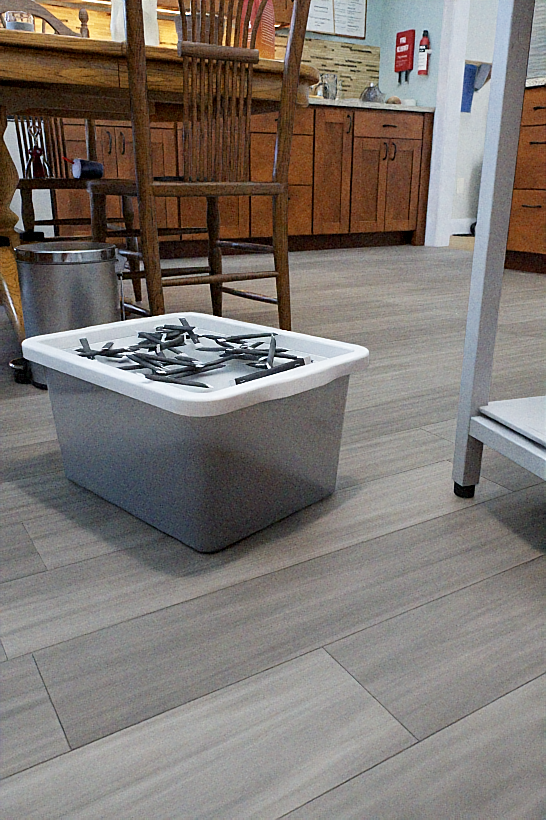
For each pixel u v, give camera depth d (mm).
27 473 1131
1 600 794
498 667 691
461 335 2137
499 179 896
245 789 552
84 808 534
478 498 1054
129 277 1999
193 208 3939
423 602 796
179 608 782
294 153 4170
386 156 4498
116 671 682
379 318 2385
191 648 716
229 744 595
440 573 854
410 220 4798
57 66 1539
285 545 916
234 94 1622
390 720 623
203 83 1571
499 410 989
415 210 4796
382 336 2117
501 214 914
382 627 751
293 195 4251
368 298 2774
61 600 795
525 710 636
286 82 1679
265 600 797
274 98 1862
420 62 4574
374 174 4534
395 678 675
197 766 573
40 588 818
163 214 3856
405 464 1177
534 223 3395
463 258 4157
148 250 1616
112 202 3680
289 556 890
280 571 856
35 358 995
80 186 2353
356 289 2992
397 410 1448
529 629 750
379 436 1304
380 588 822
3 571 852
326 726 616
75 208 3596
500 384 1635
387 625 755
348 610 780
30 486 1084
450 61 4447
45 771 567
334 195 4419
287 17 4203
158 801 541
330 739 601
